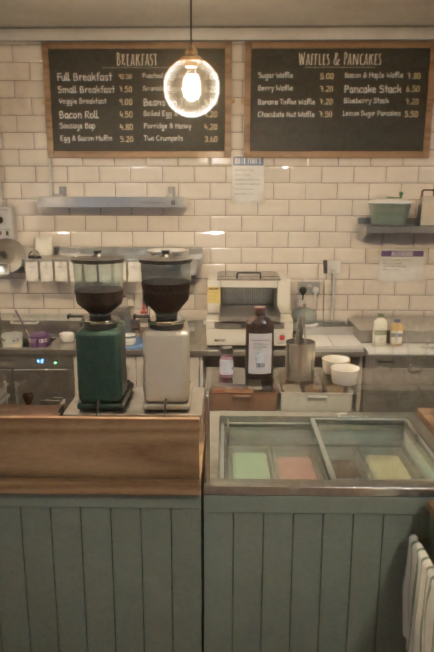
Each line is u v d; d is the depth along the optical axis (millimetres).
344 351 3583
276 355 3595
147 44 3826
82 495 1993
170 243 4113
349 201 4030
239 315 3724
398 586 2047
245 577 2051
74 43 3833
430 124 3895
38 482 1959
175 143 3960
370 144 3938
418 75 3843
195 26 3778
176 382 2254
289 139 3941
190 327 3964
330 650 2106
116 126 3944
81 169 4019
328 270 4122
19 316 3678
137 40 3810
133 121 3936
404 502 1976
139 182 4032
